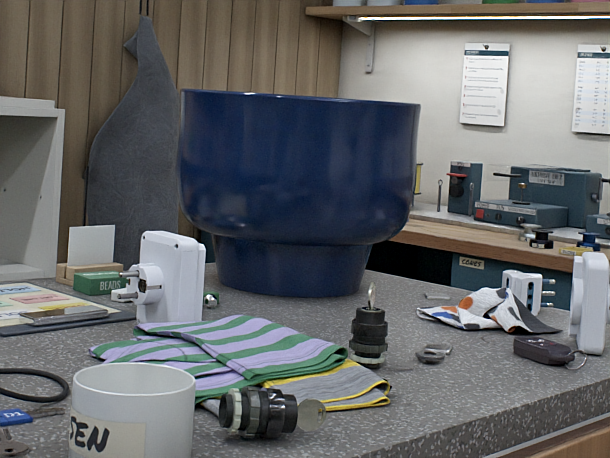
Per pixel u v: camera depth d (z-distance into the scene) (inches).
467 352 37.70
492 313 41.91
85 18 106.15
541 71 114.93
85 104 106.89
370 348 34.10
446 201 123.12
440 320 42.76
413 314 43.96
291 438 26.88
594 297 38.31
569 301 87.16
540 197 107.33
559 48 113.49
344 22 134.22
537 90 115.22
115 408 22.85
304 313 42.70
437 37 124.38
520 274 45.63
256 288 46.16
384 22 129.59
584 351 38.52
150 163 106.42
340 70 134.53
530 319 42.48
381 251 119.56
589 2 103.22
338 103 43.57
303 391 29.77
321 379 30.61
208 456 25.14
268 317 41.47
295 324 40.51
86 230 46.15
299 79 129.34
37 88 102.72
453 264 95.02
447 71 123.33
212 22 118.44
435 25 124.61
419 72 126.08
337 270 46.25
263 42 124.43
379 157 44.70
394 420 28.99
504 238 96.14
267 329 33.70
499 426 30.52
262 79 124.75
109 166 108.38
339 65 134.49
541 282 45.80
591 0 105.08
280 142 43.52
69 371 31.79
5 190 98.52
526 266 89.95
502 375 34.73
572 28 112.49
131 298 37.27
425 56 125.52
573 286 40.13
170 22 114.08
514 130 117.09
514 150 117.05
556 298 87.97
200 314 37.14
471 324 41.34
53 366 32.24
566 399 33.29
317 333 39.19
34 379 30.69
